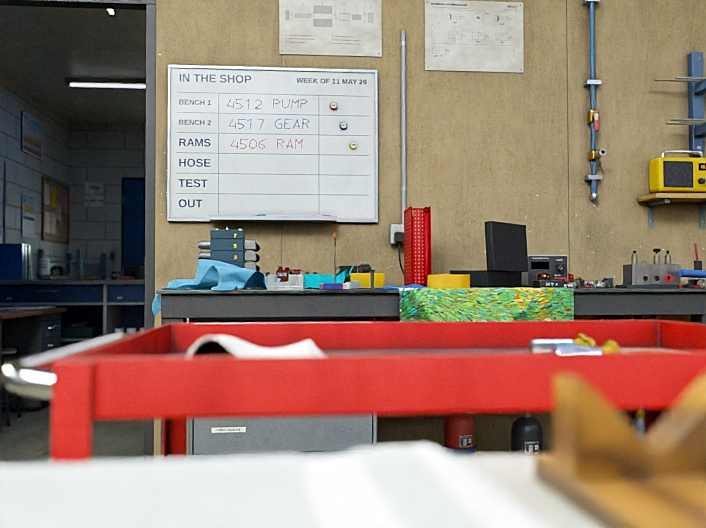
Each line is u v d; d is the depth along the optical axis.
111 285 5.697
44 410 5.051
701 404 0.383
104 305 5.688
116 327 6.015
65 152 7.497
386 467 0.370
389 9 2.877
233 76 2.797
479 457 0.478
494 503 0.313
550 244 2.912
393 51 2.873
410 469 0.369
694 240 2.971
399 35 2.878
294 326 1.060
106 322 5.692
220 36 2.810
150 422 2.746
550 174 2.920
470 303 2.091
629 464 0.373
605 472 0.371
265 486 0.345
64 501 0.323
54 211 7.108
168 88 2.766
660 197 2.800
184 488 0.343
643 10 2.977
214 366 0.567
